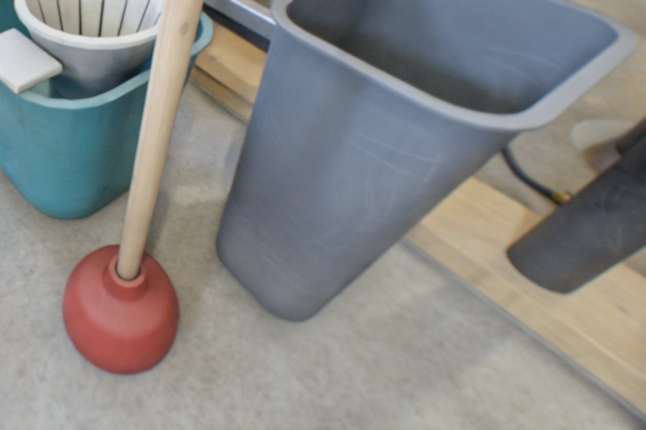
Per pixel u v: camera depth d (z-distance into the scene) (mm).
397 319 526
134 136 556
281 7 377
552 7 384
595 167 700
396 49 490
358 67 313
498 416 459
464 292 551
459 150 296
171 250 592
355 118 336
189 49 278
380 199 349
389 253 589
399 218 355
